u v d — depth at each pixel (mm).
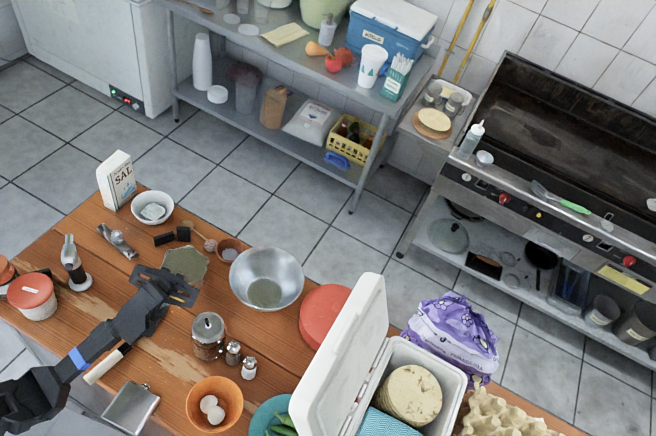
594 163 2070
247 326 1248
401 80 2088
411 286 2597
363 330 870
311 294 1256
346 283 2526
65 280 1225
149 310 899
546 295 2487
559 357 2501
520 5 2164
